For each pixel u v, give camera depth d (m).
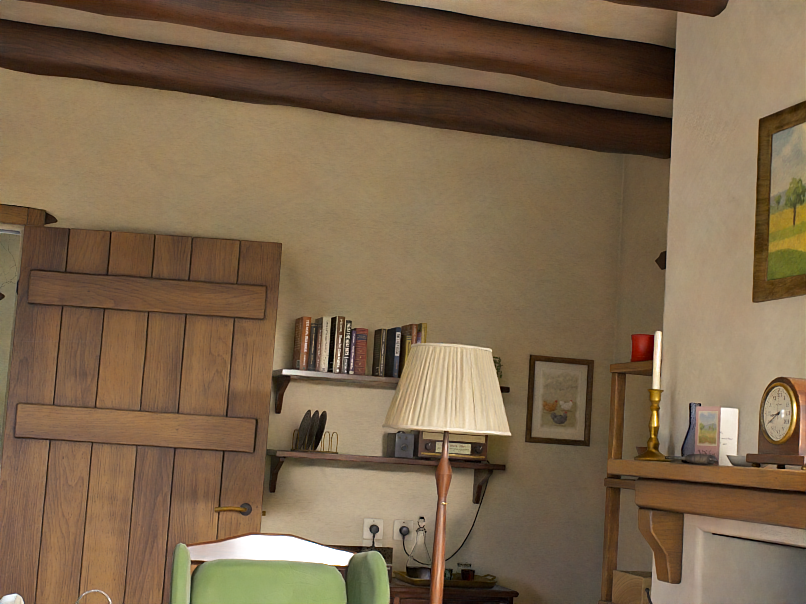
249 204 5.462
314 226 5.534
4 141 5.202
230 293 5.101
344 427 5.500
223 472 5.050
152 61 4.869
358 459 5.258
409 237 5.650
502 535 5.660
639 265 5.729
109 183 5.306
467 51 4.344
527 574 5.678
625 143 5.413
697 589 3.561
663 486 3.554
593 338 5.857
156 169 5.364
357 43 4.269
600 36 4.493
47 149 5.247
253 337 5.106
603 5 4.186
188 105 5.423
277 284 5.130
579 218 5.886
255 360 5.098
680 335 3.769
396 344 5.392
